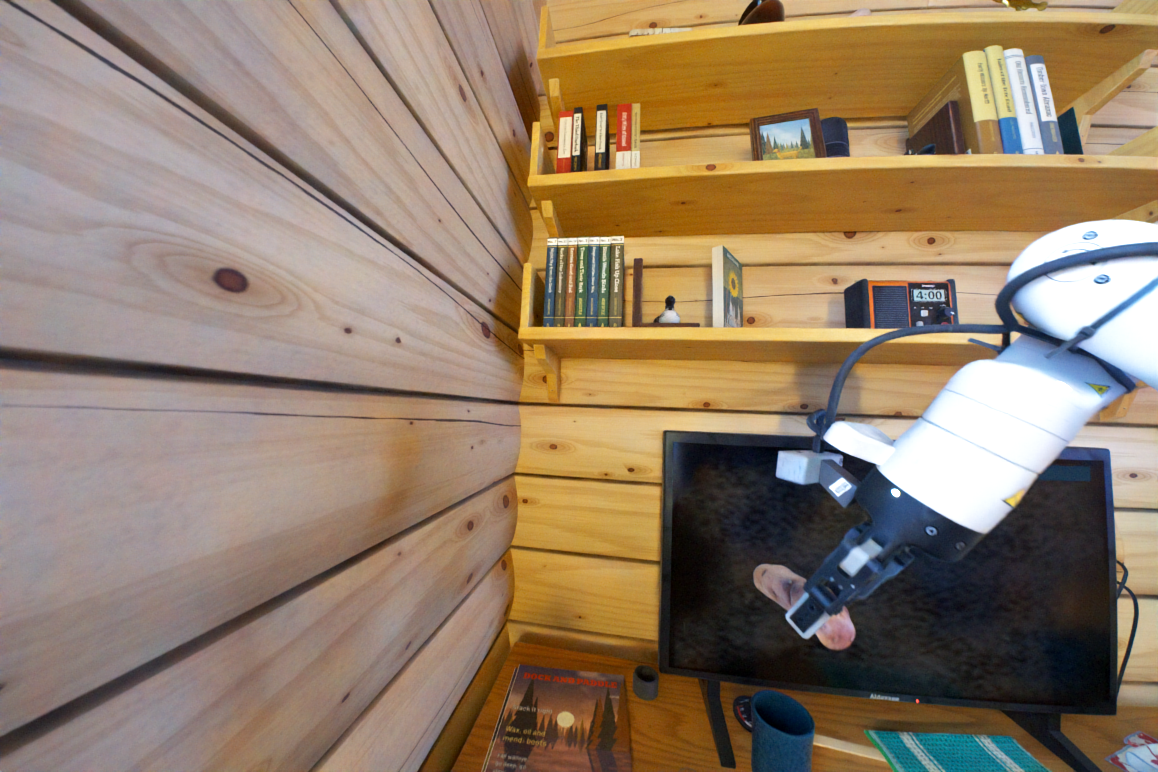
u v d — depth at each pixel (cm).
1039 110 53.1
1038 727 48.5
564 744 48.0
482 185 59.5
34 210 13.0
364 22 32.0
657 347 64.5
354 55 30.1
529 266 64.2
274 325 24.5
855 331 53.0
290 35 23.5
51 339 14.5
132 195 16.1
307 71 25.1
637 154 65.6
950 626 50.6
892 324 58.5
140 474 17.0
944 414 23.2
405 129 37.5
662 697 58.8
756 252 79.3
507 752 46.4
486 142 57.9
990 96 54.6
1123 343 16.2
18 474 12.9
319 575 30.9
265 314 23.7
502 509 72.1
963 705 49.2
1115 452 62.8
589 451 80.0
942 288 57.8
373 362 35.2
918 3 79.4
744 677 54.7
